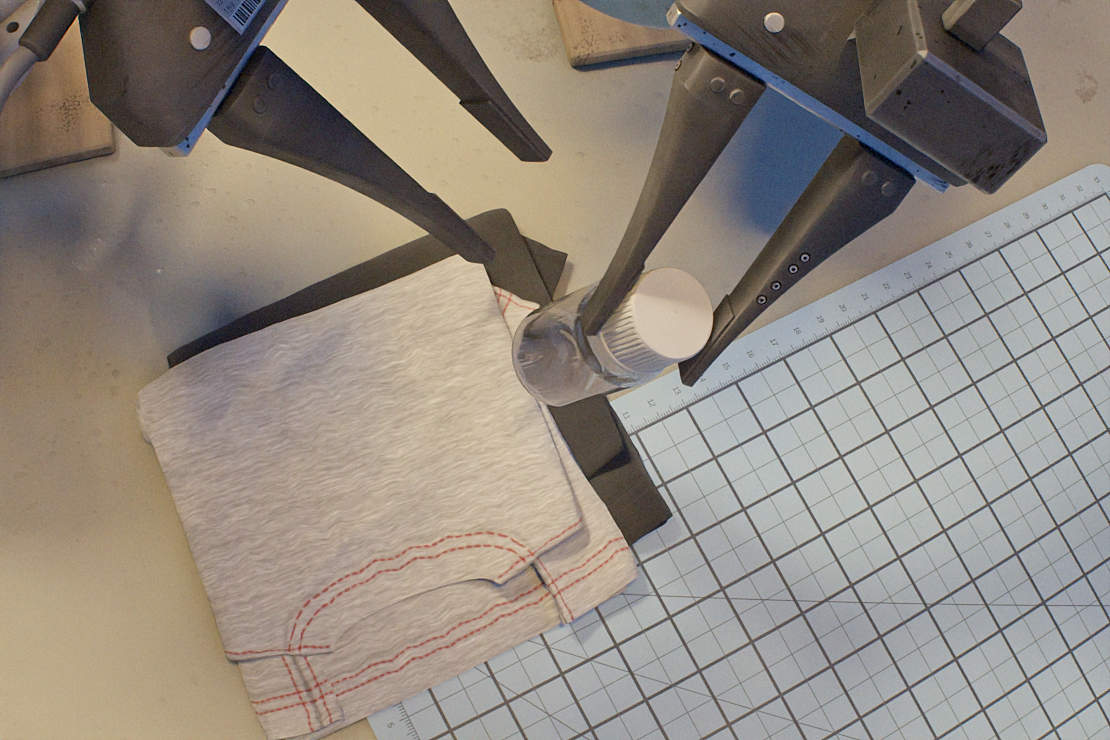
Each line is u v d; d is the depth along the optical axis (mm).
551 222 604
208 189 596
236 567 517
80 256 580
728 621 547
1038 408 591
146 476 549
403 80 623
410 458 548
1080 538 572
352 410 549
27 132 589
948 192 628
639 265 406
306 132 331
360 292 572
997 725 540
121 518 542
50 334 566
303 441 541
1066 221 627
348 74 622
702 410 577
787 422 579
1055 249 621
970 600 558
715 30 360
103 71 298
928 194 627
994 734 539
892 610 554
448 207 370
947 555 564
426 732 522
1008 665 550
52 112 593
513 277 577
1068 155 643
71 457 549
